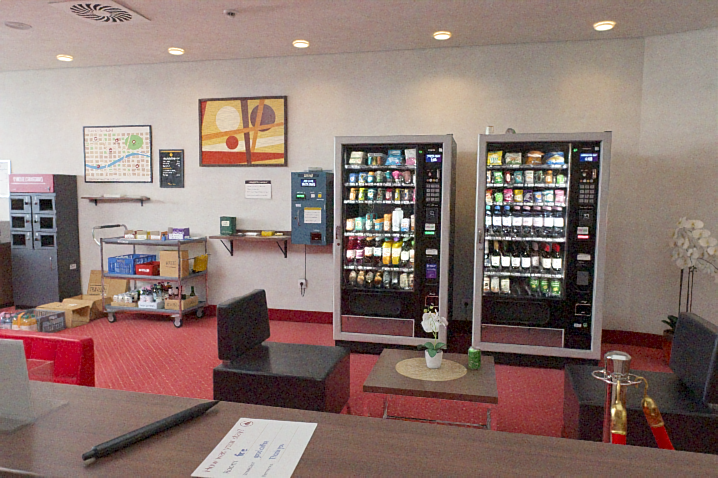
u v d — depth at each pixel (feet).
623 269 15.985
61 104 20.069
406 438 1.529
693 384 8.039
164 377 12.893
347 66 17.411
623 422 4.309
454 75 16.648
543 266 13.993
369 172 15.030
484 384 8.529
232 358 9.328
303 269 18.369
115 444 1.428
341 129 17.637
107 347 15.329
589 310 13.508
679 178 15.128
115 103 19.529
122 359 14.246
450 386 8.426
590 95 15.790
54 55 18.086
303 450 1.449
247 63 18.206
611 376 4.574
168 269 17.597
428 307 14.293
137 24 14.650
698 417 7.574
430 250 14.149
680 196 15.141
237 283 18.998
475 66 16.479
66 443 1.480
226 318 9.279
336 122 17.656
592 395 8.193
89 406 1.735
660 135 15.321
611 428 4.344
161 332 17.021
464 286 17.133
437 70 16.756
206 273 18.930
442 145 13.845
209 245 19.129
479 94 16.522
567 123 16.003
